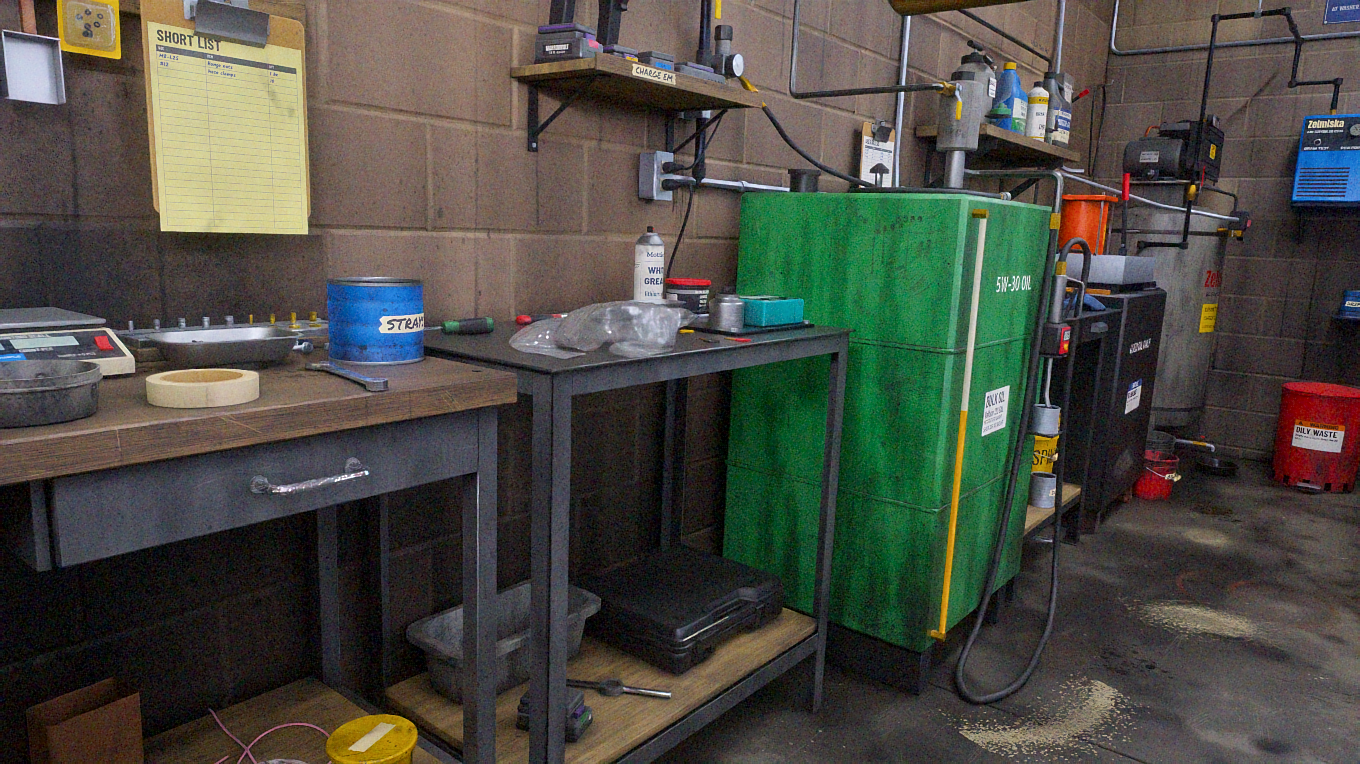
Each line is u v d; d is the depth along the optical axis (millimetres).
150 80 1199
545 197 1856
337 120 1476
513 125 1767
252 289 1406
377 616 1612
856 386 2103
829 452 1982
